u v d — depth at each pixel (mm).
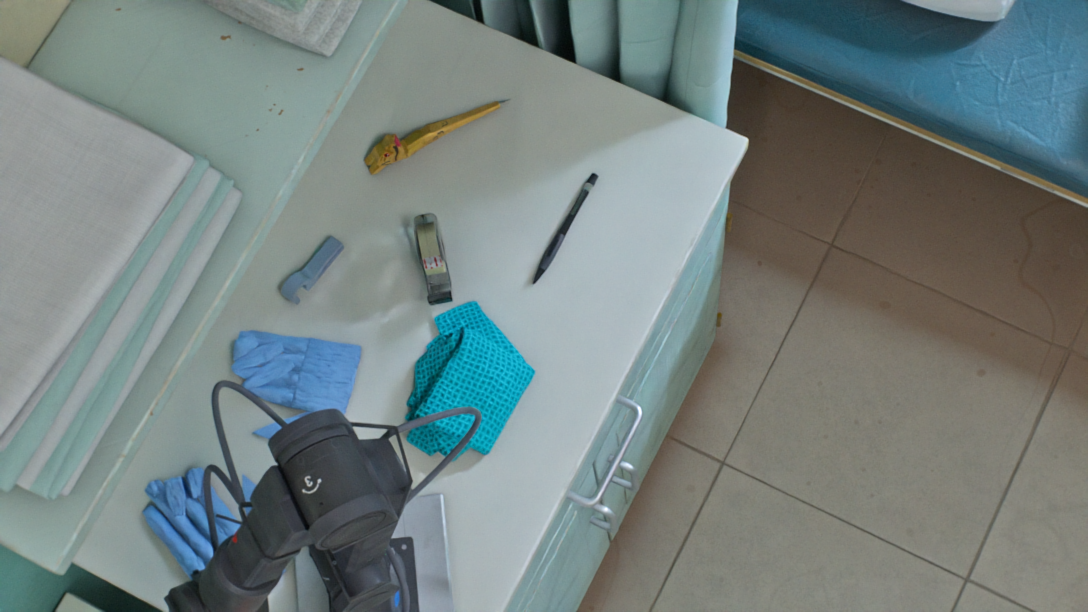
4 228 1075
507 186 1745
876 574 2424
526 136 1762
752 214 2619
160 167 1074
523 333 1691
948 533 2436
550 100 1774
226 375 1700
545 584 1889
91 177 1080
